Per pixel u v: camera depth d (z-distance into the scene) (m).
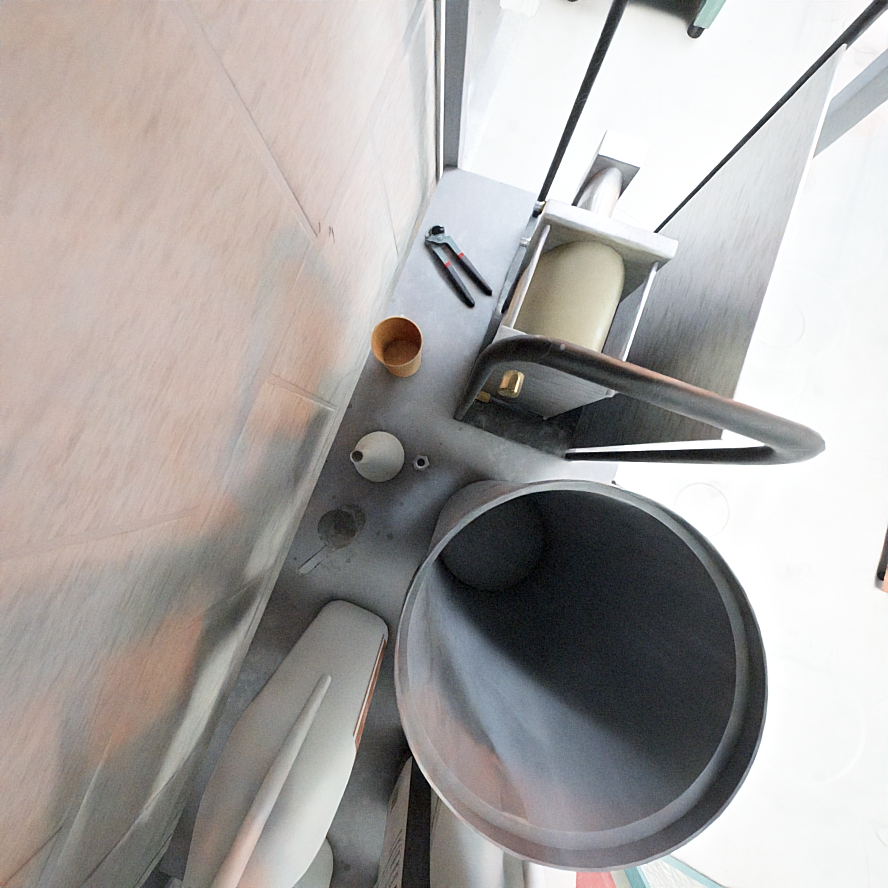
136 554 0.213
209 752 0.395
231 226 0.192
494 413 0.405
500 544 0.406
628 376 0.125
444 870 0.207
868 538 0.641
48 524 0.155
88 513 0.172
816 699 0.617
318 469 0.491
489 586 0.402
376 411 0.428
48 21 0.102
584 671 0.242
